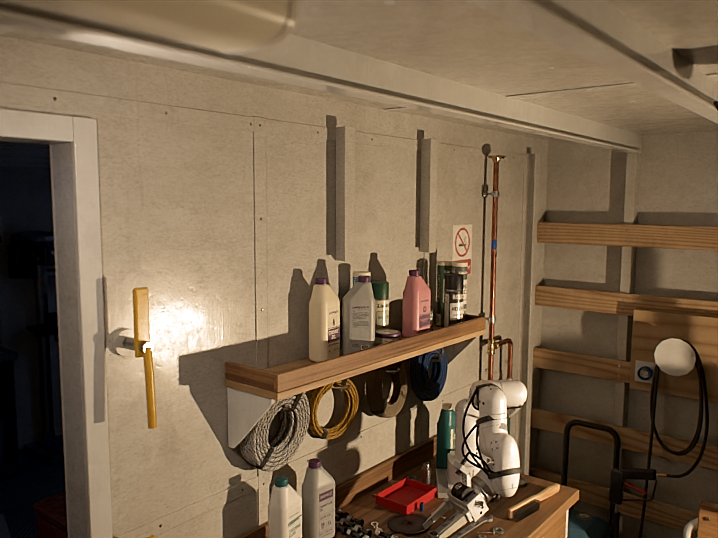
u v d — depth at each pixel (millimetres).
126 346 1381
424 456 2371
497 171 2560
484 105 1706
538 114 1970
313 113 1814
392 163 2120
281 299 1770
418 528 1864
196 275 1544
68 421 1387
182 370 1532
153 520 1500
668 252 2778
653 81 1147
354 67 1287
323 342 1779
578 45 889
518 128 1880
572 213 3027
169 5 614
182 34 694
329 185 1888
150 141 1421
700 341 2582
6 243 4535
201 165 1532
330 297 1791
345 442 2030
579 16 875
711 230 2587
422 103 1444
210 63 1016
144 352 1343
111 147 1351
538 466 3240
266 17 690
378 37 1166
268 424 1662
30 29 820
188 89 1488
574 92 1711
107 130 1342
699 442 2762
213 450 1623
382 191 2089
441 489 2103
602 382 3003
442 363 2329
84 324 1321
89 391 1340
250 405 1586
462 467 1797
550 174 3078
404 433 2293
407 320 2014
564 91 1697
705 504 2175
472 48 1246
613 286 2936
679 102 1383
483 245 2646
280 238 1750
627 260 2820
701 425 2510
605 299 2874
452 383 2532
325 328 1777
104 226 1352
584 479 3095
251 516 1742
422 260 2302
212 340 1595
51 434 4716
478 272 2630
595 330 3004
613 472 2588
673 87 1206
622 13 1008
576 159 2994
